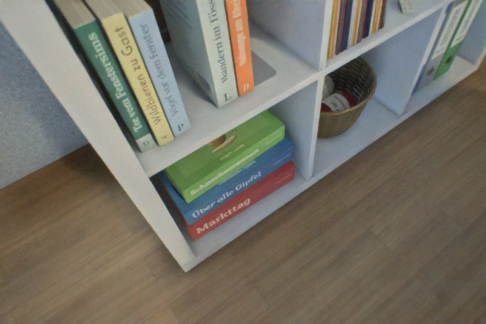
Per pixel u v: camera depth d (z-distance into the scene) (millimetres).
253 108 559
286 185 882
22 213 936
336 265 790
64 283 813
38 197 963
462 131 987
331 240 826
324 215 866
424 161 937
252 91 582
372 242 815
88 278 816
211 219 780
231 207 796
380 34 648
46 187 981
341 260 796
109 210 921
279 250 822
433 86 1049
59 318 766
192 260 785
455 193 874
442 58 995
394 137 993
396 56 887
